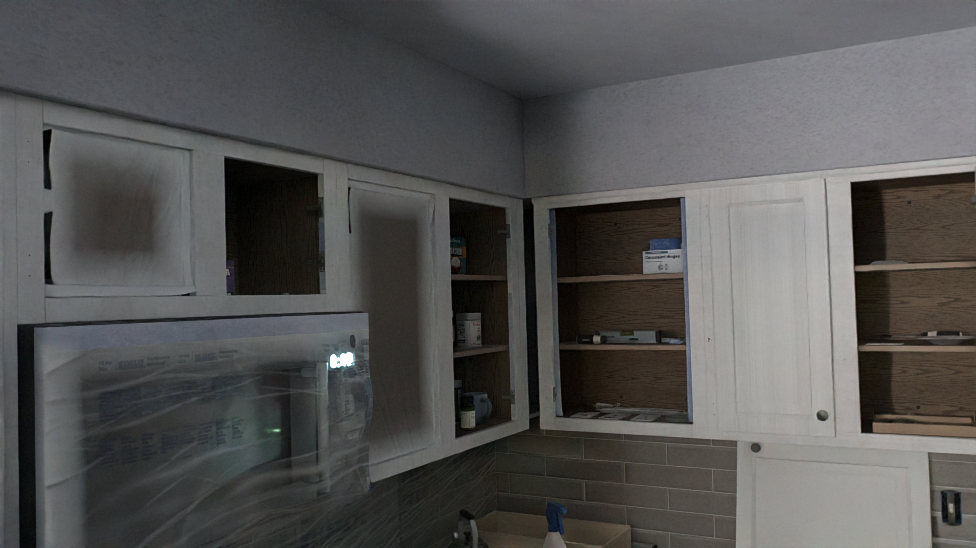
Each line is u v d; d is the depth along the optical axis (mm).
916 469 2416
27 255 1256
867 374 2516
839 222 2281
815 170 2293
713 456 2742
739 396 2397
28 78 1242
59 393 1215
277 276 1973
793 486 2569
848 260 2268
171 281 1504
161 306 1468
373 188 2054
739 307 2398
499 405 2726
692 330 2480
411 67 2163
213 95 1562
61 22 1294
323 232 1870
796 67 2319
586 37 2108
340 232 1917
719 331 2419
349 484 1795
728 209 2414
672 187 2504
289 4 1758
